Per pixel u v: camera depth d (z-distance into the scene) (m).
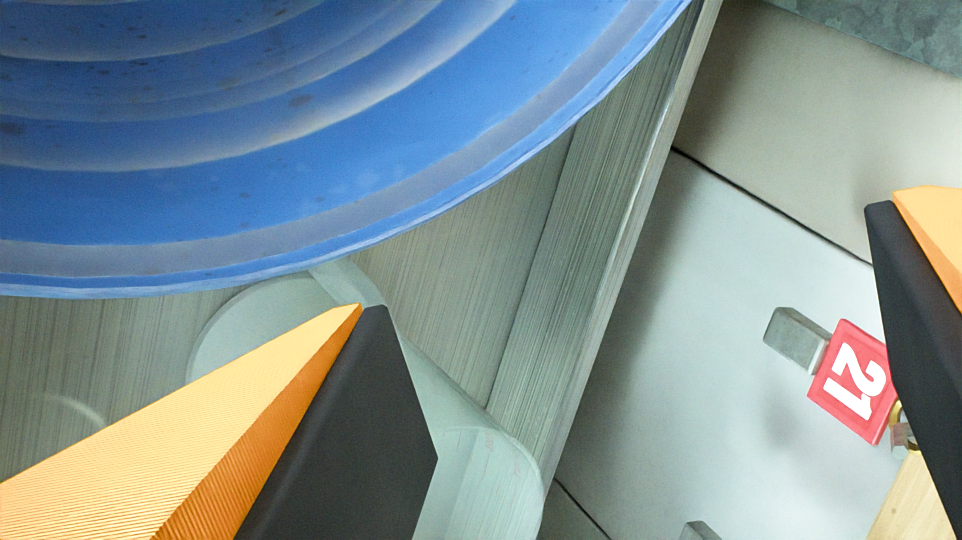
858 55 0.505
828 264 0.516
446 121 0.347
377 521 0.071
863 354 0.444
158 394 0.510
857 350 0.447
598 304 0.543
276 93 0.368
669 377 0.602
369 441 0.073
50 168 0.315
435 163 0.336
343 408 0.070
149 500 0.054
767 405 0.545
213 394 0.069
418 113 0.352
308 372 0.070
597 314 0.546
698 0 0.490
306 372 0.070
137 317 0.487
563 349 0.564
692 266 0.590
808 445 0.524
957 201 0.067
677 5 0.341
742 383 0.559
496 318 0.595
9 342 0.462
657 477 0.608
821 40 0.523
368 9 0.391
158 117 0.352
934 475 0.066
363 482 0.070
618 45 0.348
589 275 0.548
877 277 0.074
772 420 0.542
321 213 0.324
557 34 0.353
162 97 0.362
